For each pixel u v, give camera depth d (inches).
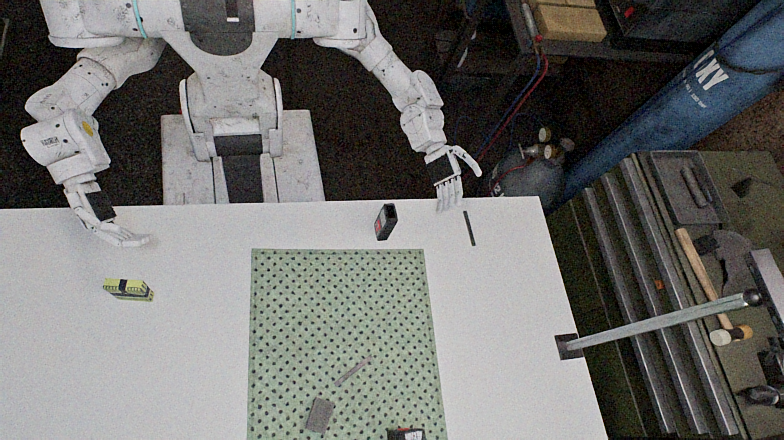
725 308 27.99
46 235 37.71
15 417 32.36
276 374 37.13
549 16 59.09
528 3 61.72
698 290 45.50
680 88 57.10
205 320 37.76
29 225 37.73
